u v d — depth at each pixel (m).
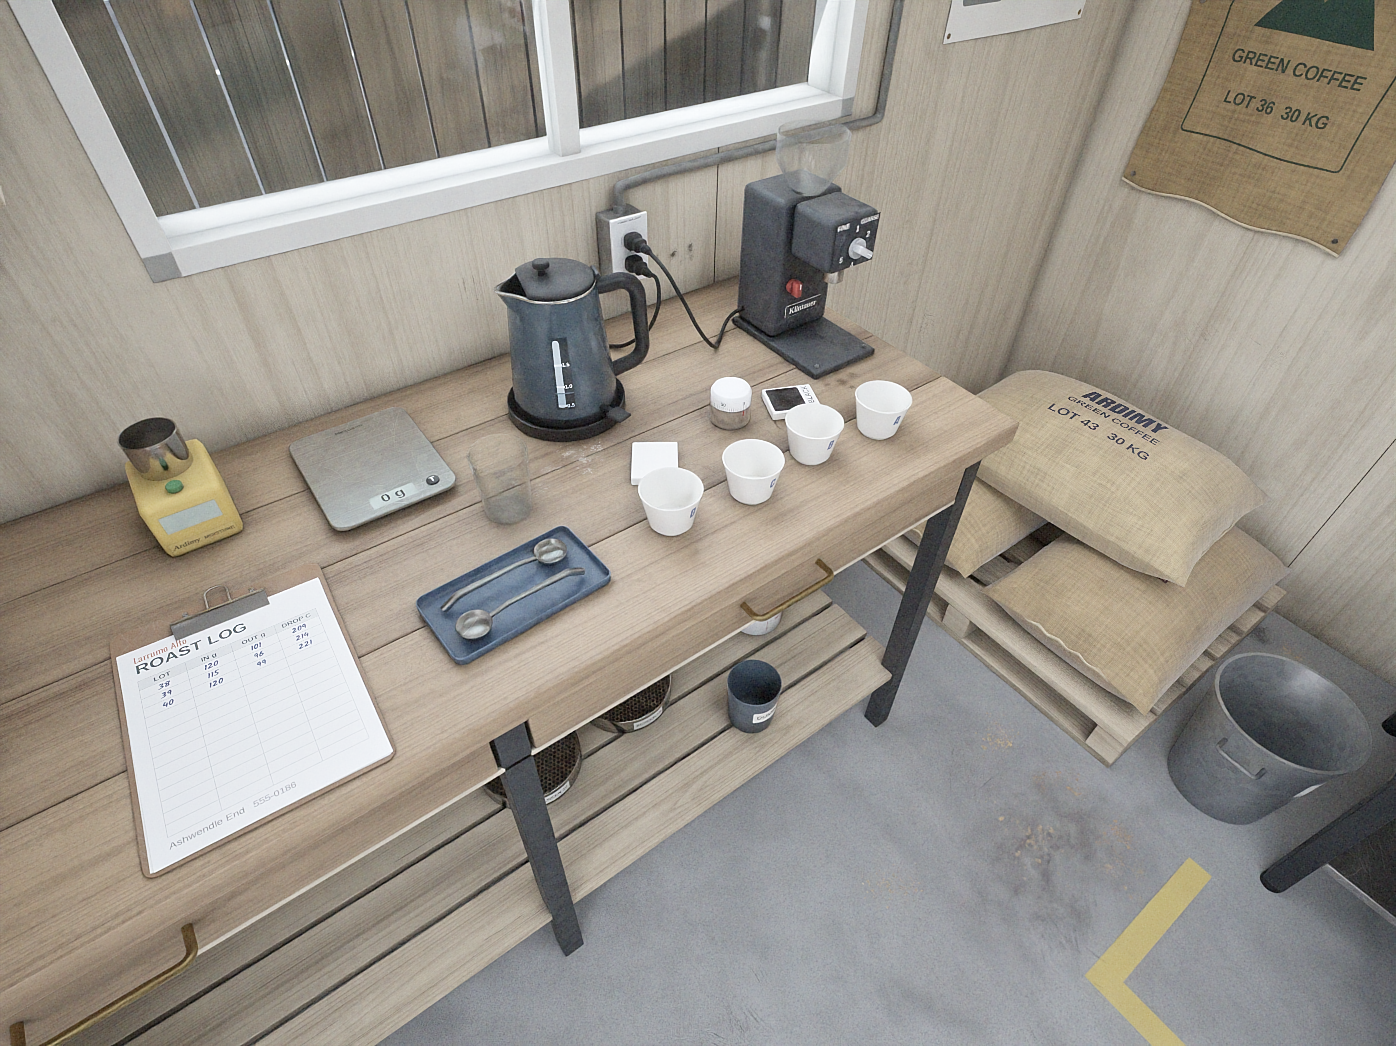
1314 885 1.585
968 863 1.602
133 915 0.663
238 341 1.041
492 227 1.164
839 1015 1.401
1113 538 1.706
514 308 1.033
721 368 1.285
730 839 1.626
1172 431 1.798
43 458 0.982
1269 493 1.990
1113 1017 1.408
